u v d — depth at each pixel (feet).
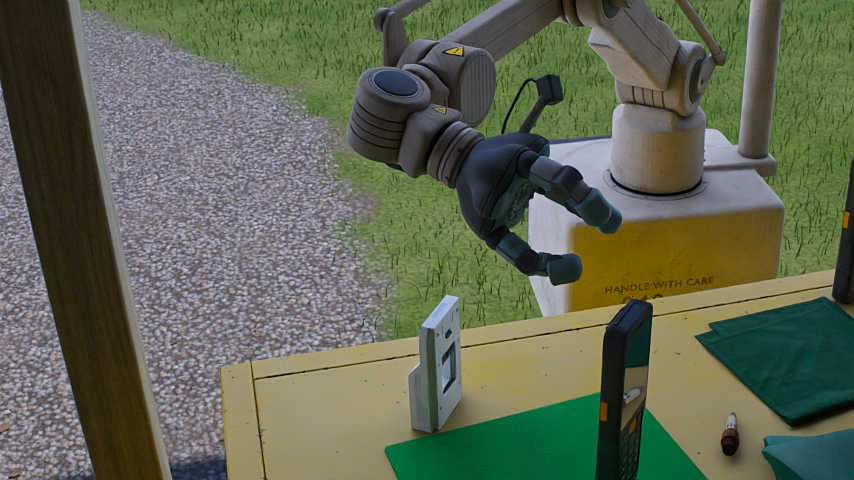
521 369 3.952
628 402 3.071
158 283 10.429
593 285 5.414
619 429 3.057
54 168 3.719
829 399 3.654
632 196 5.476
